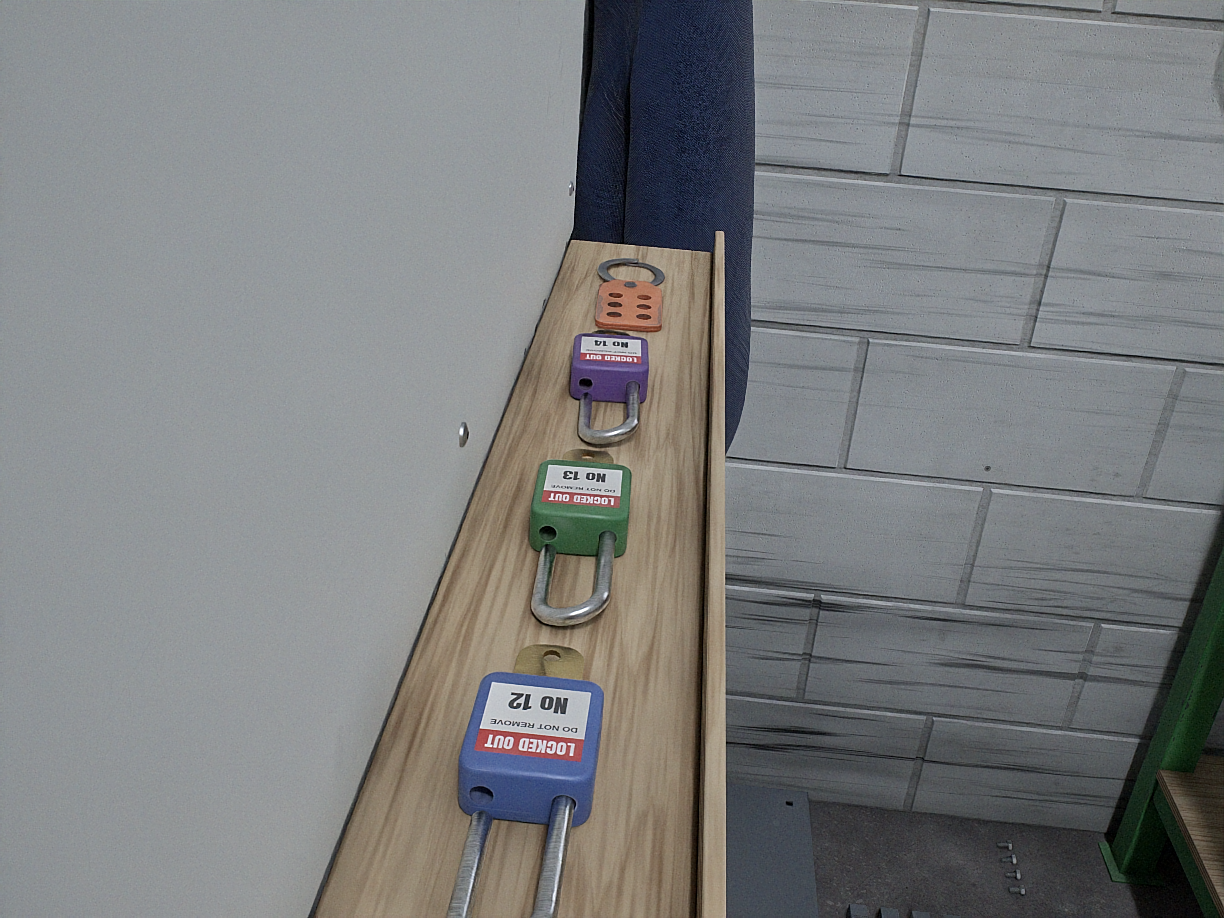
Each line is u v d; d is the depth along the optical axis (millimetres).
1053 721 1787
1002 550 1655
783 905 1653
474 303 449
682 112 937
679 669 395
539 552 453
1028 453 1582
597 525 445
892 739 1831
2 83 131
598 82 950
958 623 1719
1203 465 1568
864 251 1472
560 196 714
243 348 212
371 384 306
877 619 1728
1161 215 1418
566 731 336
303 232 239
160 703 191
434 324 378
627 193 973
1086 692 1757
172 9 171
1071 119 1377
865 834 1853
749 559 1699
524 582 435
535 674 372
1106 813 1862
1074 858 1837
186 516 194
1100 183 1408
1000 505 1622
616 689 384
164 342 179
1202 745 1681
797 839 1765
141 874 190
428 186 350
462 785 326
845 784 1882
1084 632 1707
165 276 177
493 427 531
